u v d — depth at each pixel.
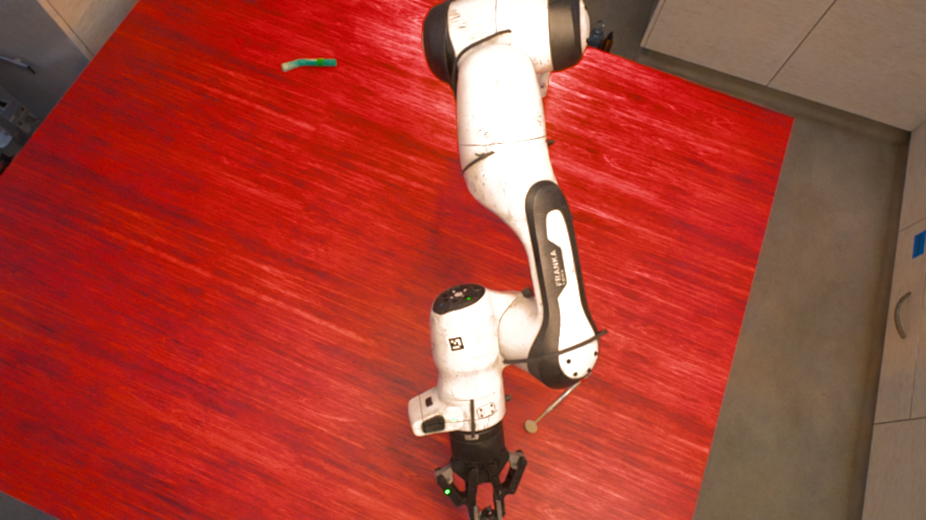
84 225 1.172
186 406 1.058
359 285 1.146
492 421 0.766
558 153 1.260
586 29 0.735
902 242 1.888
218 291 1.133
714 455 1.795
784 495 1.762
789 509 1.749
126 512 0.996
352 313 1.126
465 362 0.731
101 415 1.049
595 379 1.097
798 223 2.073
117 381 1.070
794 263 2.020
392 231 1.187
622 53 2.303
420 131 1.268
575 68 1.337
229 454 1.033
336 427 1.054
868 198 2.115
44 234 1.163
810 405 1.856
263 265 1.154
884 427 1.665
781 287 1.989
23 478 1.010
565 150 1.263
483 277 1.159
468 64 0.685
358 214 1.197
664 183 1.243
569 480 1.035
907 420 1.587
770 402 1.855
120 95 1.277
